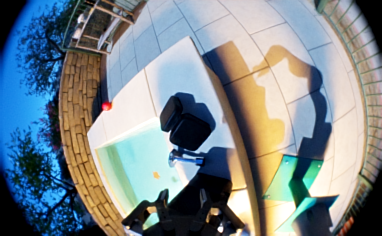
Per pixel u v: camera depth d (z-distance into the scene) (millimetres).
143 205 107
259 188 689
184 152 387
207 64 865
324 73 414
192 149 332
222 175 325
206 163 350
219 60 819
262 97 693
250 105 736
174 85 394
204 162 337
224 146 322
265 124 689
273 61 629
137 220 77
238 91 771
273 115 660
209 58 855
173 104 324
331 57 342
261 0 563
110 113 649
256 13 621
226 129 318
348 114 282
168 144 418
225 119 321
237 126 722
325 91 428
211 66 854
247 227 267
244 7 657
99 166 967
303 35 458
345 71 265
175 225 80
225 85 813
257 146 716
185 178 391
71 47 1297
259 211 660
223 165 324
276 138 649
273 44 608
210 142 342
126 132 562
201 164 323
